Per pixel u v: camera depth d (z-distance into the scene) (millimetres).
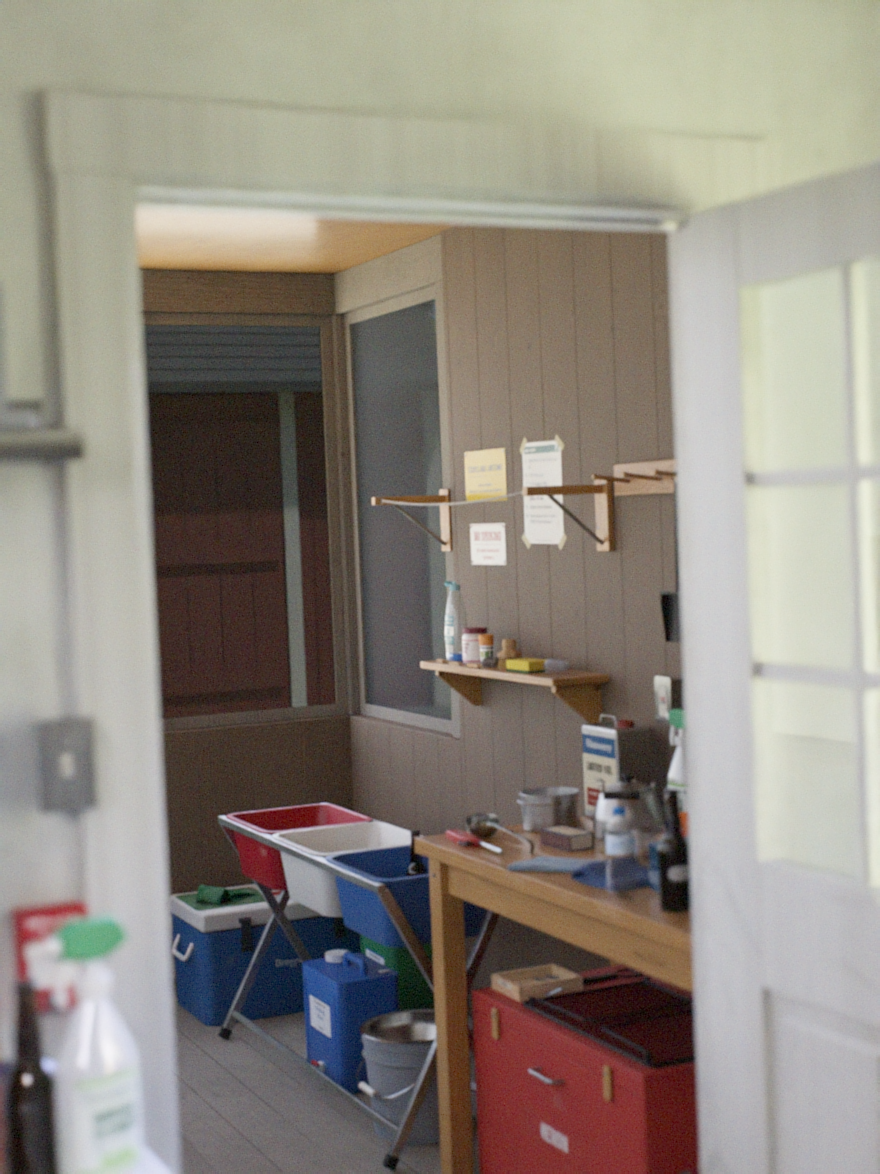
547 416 4756
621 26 2494
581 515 4618
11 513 2132
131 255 2192
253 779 5995
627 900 3415
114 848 2177
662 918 3253
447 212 2433
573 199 2464
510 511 4978
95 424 2159
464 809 5348
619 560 4456
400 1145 4243
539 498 4819
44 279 2145
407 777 5722
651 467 4261
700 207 2556
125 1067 1913
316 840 5017
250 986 5404
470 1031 4349
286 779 6047
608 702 4541
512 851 3961
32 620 2145
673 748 4273
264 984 5594
